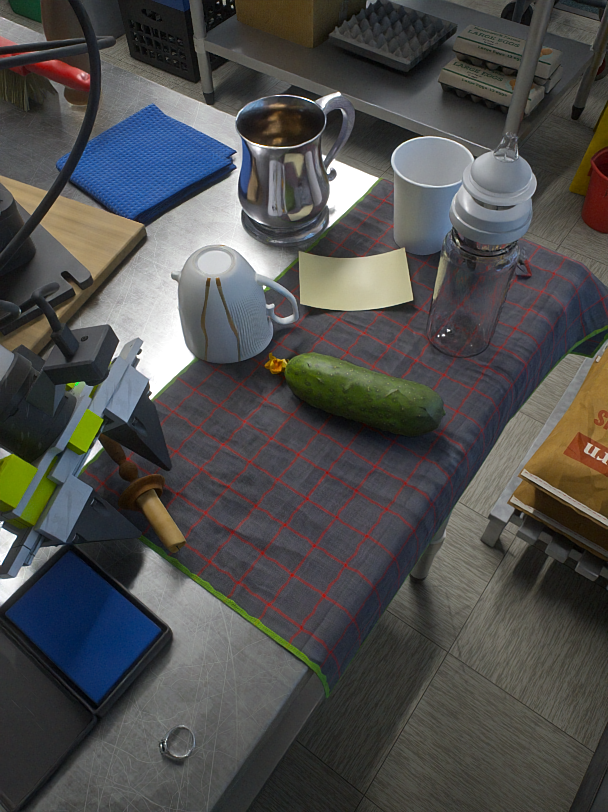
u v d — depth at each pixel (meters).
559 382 1.704
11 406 0.435
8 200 0.629
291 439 0.579
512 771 1.214
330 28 2.198
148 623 0.478
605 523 1.116
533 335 0.638
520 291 0.672
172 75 2.551
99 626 0.478
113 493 0.552
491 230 0.498
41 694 0.463
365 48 2.085
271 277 0.691
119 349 0.640
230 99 2.452
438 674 1.311
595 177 1.913
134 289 0.685
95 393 0.490
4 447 0.453
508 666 1.317
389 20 2.189
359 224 0.733
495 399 0.600
